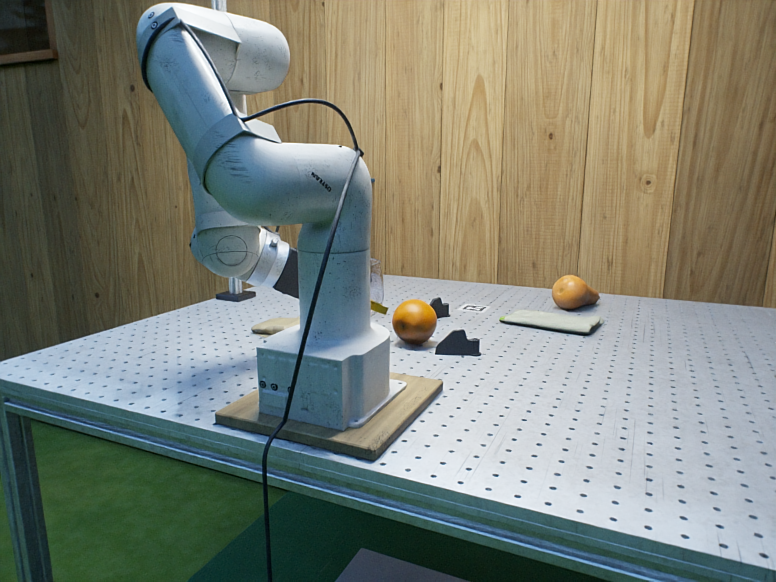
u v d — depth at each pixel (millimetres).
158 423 633
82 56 1934
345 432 566
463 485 496
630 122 1278
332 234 465
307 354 570
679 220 1275
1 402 777
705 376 755
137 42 575
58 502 1870
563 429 602
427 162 1495
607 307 1127
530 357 830
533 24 1322
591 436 587
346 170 568
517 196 1415
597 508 463
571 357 830
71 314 2224
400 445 567
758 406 661
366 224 598
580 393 698
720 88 1195
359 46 1511
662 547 423
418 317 854
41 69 2028
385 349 621
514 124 1384
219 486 1963
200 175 527
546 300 1186
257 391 669
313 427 577
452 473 516
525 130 1376
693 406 661
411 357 830
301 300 613
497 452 554
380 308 841
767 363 806
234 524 1755
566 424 614
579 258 1381
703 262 1271
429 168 1496
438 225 1517
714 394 696
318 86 1585
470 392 703
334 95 1570
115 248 2049
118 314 2111
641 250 1320
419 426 609
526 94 1359
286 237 1729
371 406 601
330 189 553
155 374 762
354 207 583
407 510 531
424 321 856
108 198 2015
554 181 1371
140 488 1951
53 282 2232
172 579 1521
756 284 1237
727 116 1200
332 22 1530
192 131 523
